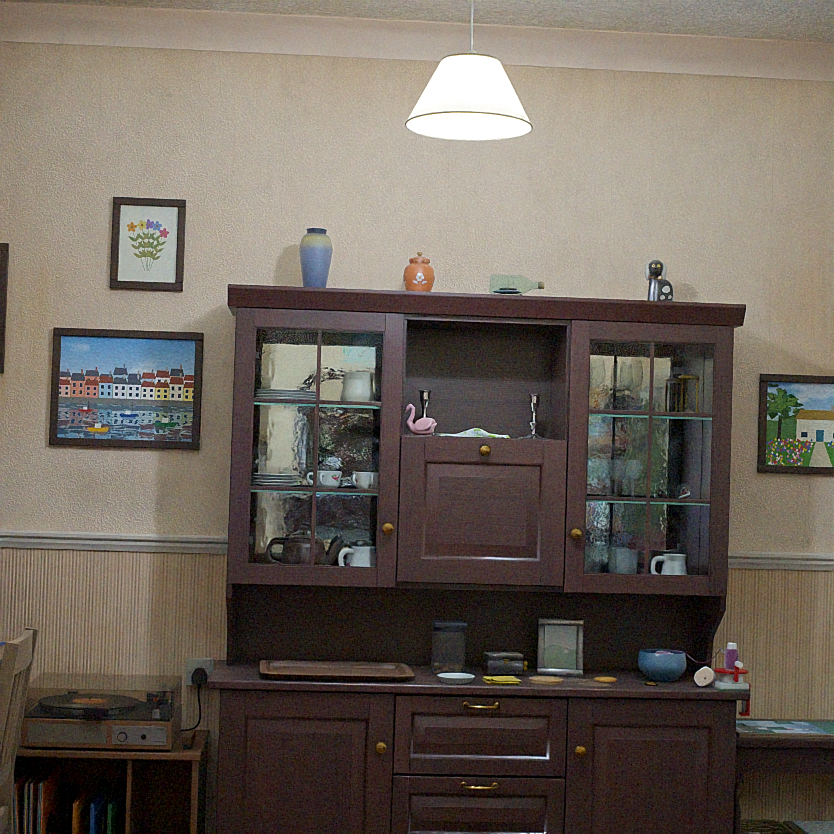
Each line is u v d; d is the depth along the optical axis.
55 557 4.976
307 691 4.548
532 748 4.576
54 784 4.782
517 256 5.103
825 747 4.755
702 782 4.608
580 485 4.746
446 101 3.818
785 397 5.138
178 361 5.013
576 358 4.758
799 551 5.134
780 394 5.137
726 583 4.766
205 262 5.037
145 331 4.999
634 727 4.602
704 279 5.141
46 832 4.656
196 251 5.036
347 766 4.537
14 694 4.165
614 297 5.120
